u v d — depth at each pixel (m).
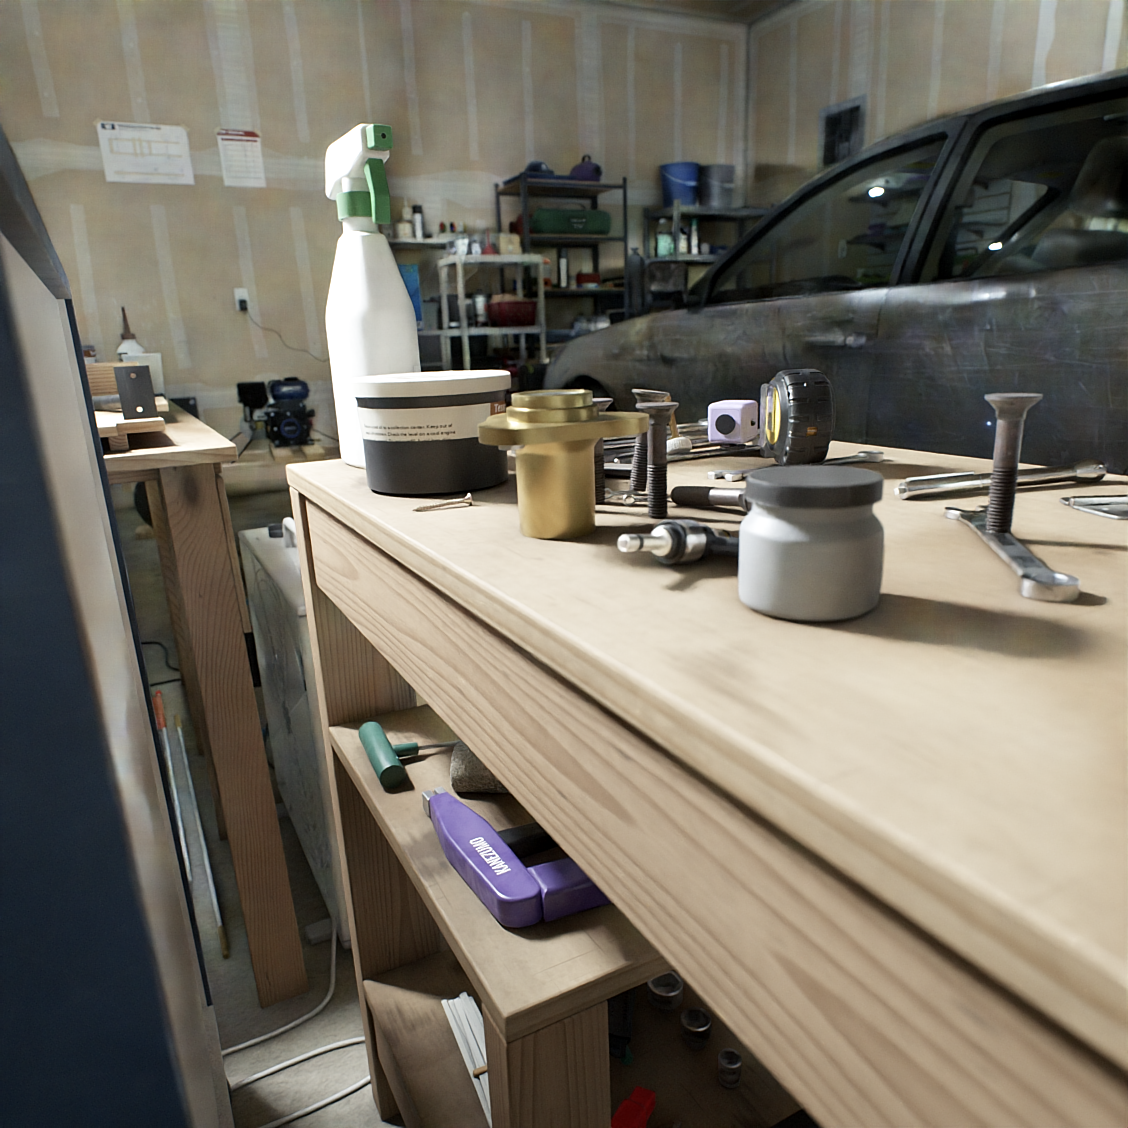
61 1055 0.203
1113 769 0.198
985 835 0.175
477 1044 0.783
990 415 2.023
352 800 0.832
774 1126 0.507
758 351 2.705
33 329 0.396
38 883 0.191
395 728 0.792
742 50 6.283
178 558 1.062
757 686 0.252
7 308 0.163
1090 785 0.192
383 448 0.574
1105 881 0.159
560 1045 0.475
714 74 6.225
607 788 0.307
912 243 2.269
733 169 6.102
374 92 5.191
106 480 0.780
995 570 0.357
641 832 0.289
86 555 0.465
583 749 0.319
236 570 1.092
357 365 0.681
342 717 0.806
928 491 0.501
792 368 2.585
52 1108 0.205
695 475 0.617
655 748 0.271
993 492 0.397
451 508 0.534
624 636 0.298
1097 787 0.191
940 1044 0.184
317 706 1.083
